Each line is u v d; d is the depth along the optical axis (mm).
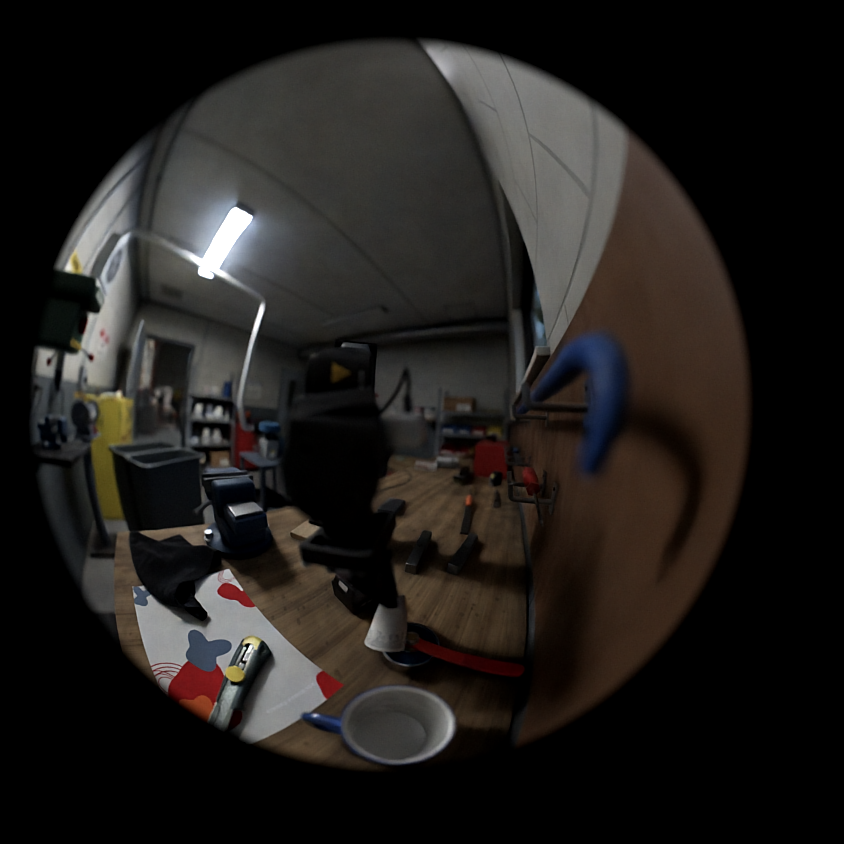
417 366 3482
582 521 132
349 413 172
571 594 93
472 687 80
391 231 1343
